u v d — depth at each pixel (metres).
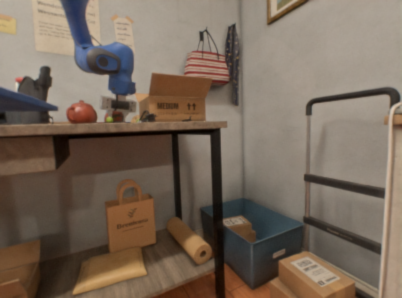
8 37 1.001
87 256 1.109
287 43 1.271
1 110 0.411
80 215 1.199
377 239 0.937
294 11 1.212
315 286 0.766
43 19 1.057
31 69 1.050
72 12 0.689
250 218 1.638
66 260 1.081
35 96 0.627
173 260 1.049
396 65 0.833
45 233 1.126
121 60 0.763
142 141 1.335
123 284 0.897
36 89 0.627
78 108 0.671
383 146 0.891
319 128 1.135
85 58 0.698
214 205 0.939
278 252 1.143
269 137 1.461
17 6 1.008
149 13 1.301
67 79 1.124
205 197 1.589
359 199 0.989
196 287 1.118
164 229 1.379
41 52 1.064
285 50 1.287
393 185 0.496
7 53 1.003
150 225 1.195
